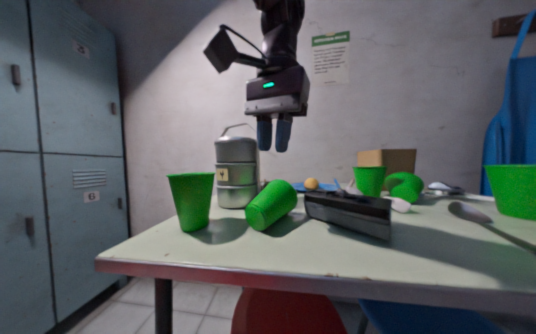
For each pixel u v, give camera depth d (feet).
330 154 2.321
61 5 1.994
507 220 0.736
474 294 0.351
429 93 2.069
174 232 0.692
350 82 2.227
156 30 2.718
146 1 2.724
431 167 2.106
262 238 0.615
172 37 2.672
